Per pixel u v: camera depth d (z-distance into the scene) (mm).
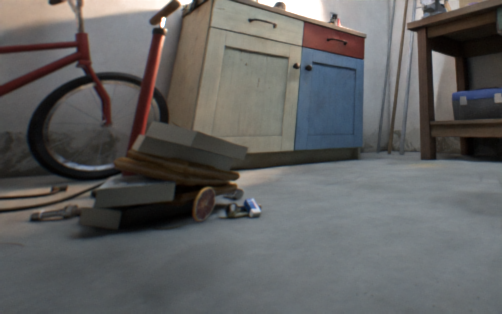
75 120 1339
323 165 1596
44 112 1065
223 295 327
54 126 1290
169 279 363
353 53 2020
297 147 1603
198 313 294
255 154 1500
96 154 1366
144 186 560
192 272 381
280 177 1185
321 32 1862
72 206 621
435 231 532
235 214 624
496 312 291
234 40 1474
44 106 1066
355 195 840
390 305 306
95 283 352
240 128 1423
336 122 1824
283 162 1594
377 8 2959
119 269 389
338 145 1793
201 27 1482
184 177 611
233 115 1412
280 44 1648
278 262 410
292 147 1583
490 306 301
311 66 1729
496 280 354
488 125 1650
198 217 592
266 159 1534
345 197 816
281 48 1647
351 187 961
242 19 1523
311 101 1727
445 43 2238
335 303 311
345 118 1878
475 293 326
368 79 2687
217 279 363
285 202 763
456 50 2336
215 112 1360
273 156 1562
